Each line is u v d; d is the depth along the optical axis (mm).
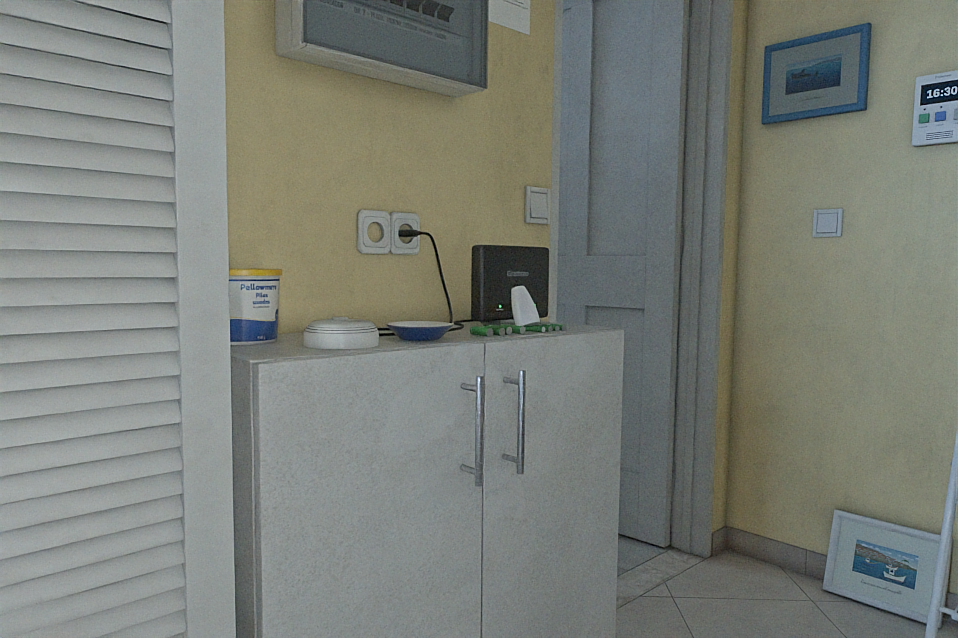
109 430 690
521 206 1554
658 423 2328
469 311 1466
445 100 1382
